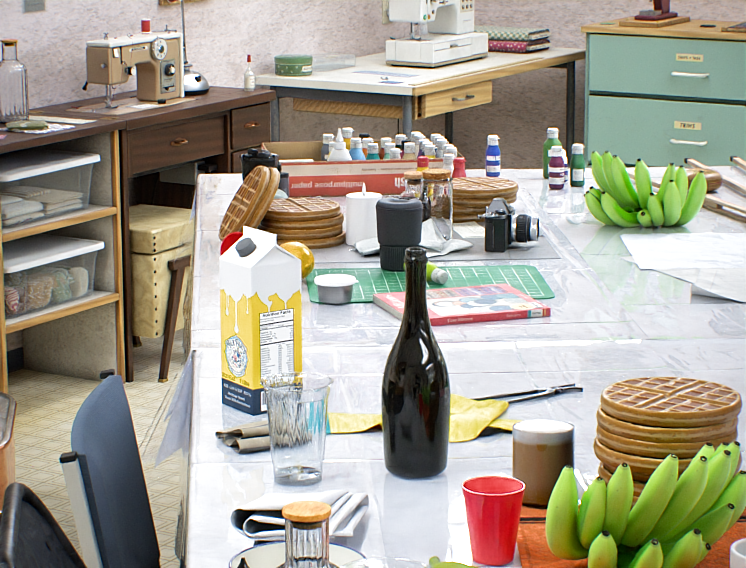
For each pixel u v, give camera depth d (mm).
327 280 3991
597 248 4493
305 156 5395
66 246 6251
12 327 5951
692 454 2700
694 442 2700
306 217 4485
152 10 6957
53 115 6341
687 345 3679
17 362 6571
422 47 7607
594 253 4443
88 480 3014
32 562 2746
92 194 6326
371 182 5113
